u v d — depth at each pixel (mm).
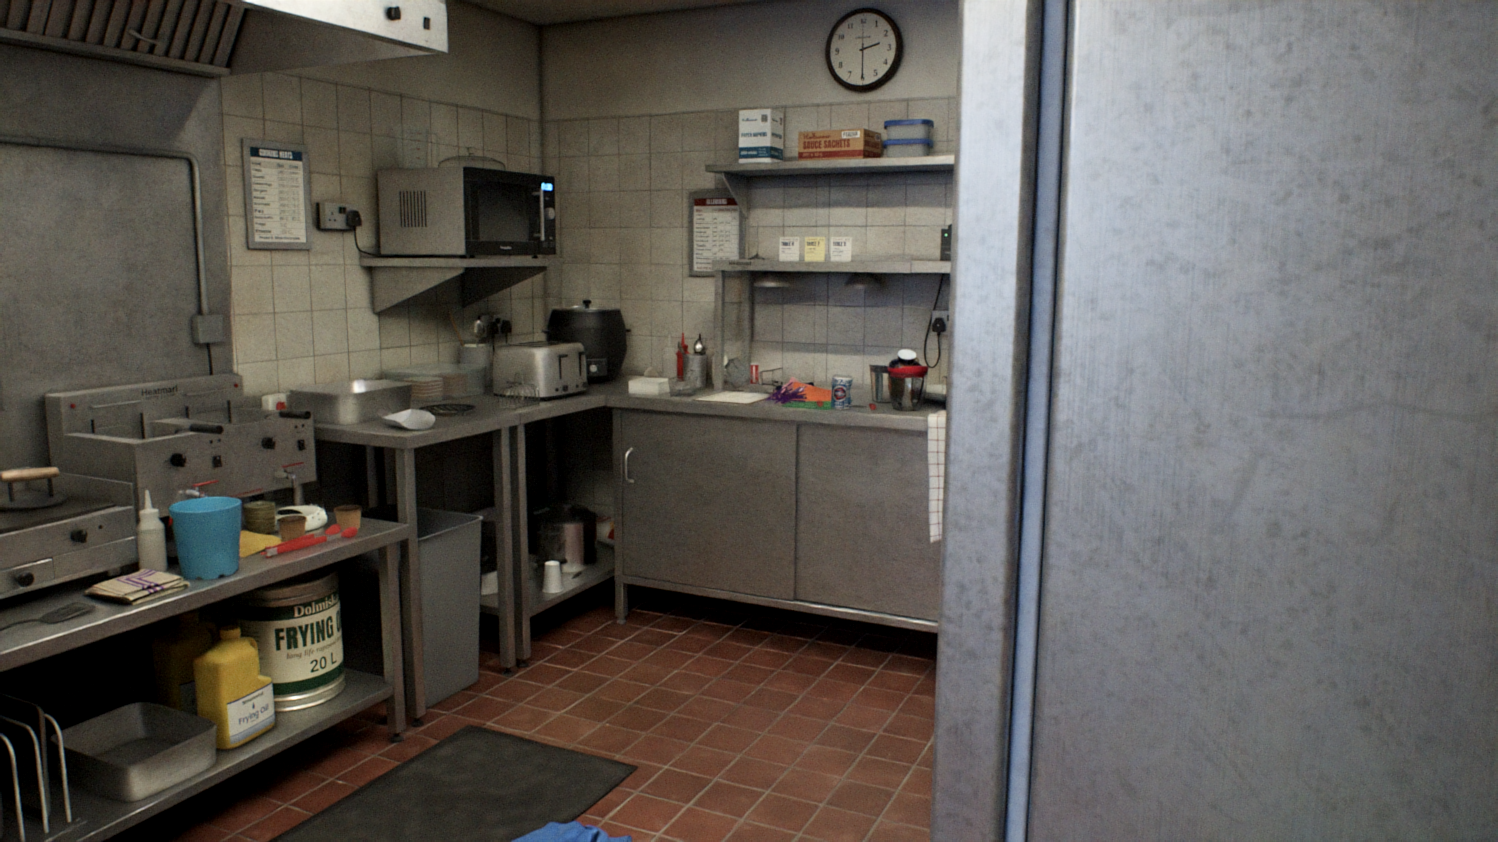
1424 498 454
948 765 569
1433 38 430
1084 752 534
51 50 2684
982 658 553
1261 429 479
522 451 3522
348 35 2871
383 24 2529
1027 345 532
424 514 3547
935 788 575
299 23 2943
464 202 3543
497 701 3344
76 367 2803
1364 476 463
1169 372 493
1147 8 476
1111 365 504
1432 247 441
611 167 4459
